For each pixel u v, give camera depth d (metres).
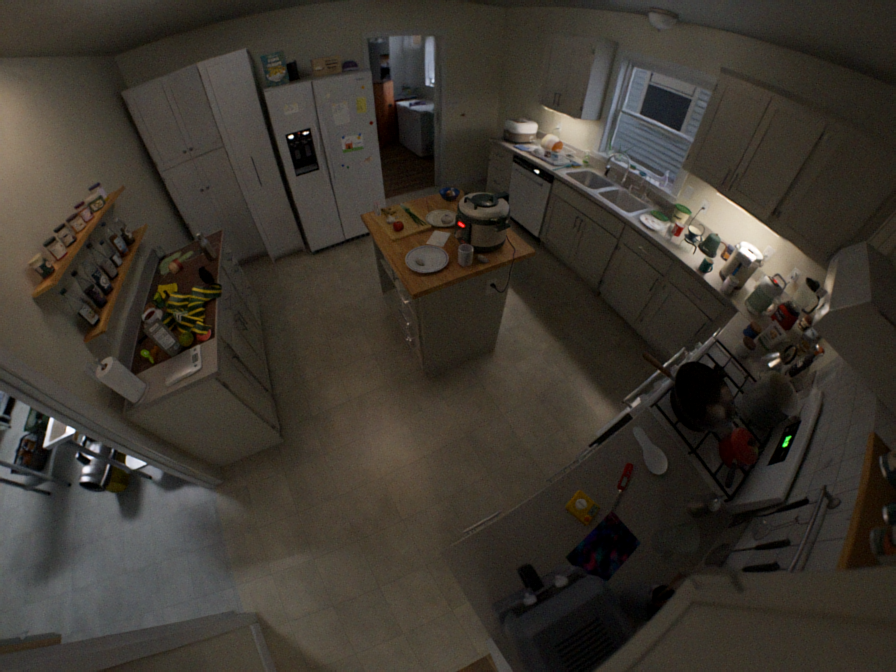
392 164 4.734
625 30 1.697
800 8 0.463
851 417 0.596
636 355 2.394
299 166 2.442
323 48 2.170
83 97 0.954
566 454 1.889
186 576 1.225
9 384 0.496
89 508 1.319
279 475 1.742
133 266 1.436
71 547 1.108
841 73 0.714
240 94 1.756
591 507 0.880
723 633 0.210
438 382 2.230
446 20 2.428
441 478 1.799
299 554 1.444
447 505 1.693
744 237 1.713
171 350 1.201
